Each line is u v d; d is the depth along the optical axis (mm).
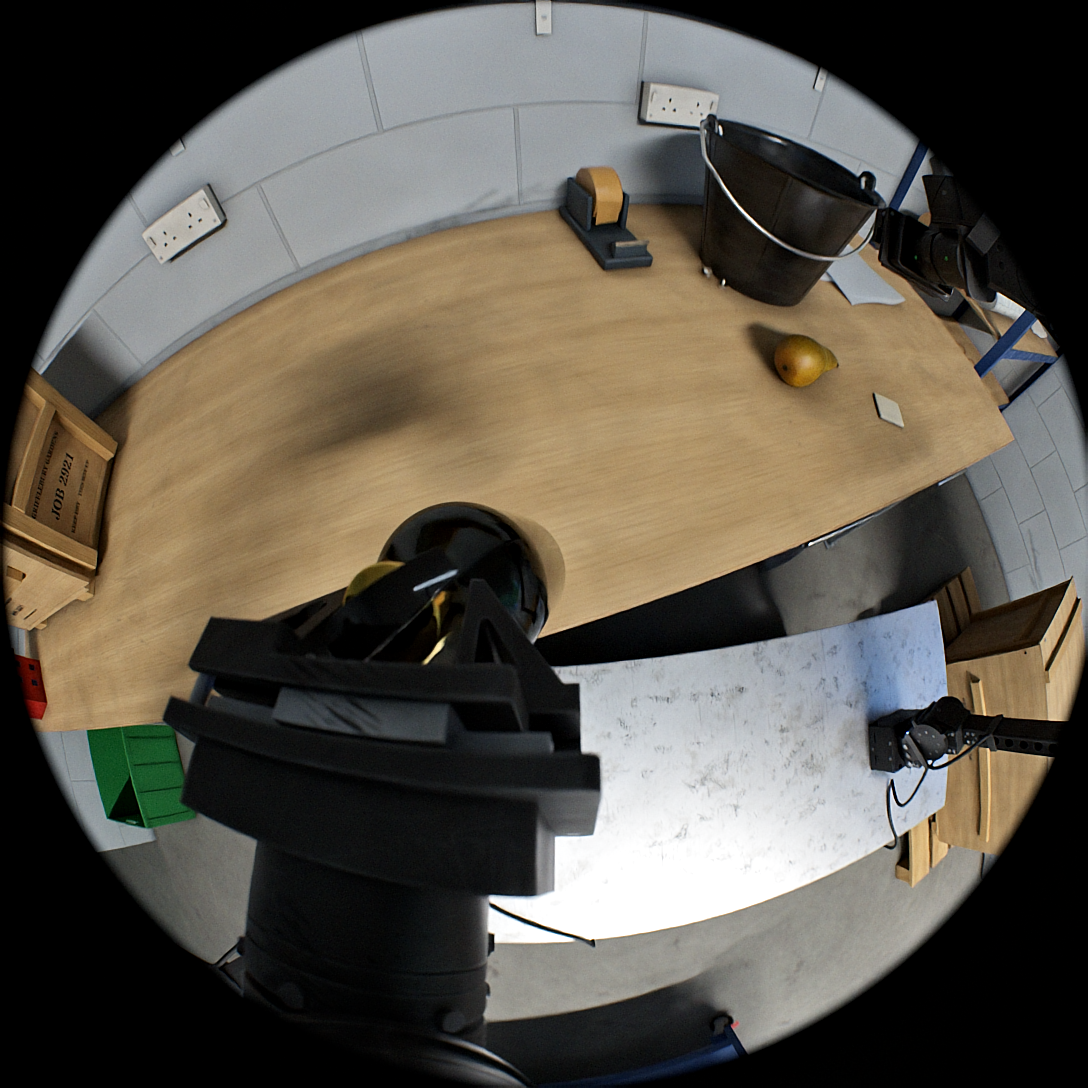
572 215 591
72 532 343
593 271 561
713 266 550
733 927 892
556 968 865
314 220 491
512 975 851
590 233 568
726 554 414
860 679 546
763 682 555
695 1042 649
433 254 589
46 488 280
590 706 552
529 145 487
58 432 303
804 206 335
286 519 431
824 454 455
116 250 274
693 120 432
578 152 518
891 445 464
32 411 228
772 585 1292
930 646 554
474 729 81
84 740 752
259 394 498
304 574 410
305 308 560
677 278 560
